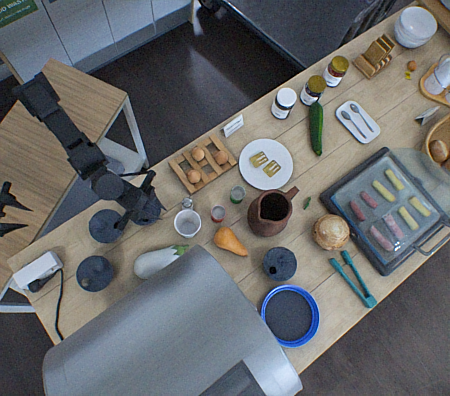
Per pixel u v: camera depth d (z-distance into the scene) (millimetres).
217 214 1190
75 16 1774
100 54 2087
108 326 762
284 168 1275
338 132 1348
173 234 1191
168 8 2128
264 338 711
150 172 952
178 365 682
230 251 1189
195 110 2205
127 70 2250
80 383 683
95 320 815
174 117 2181
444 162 1325
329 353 1860
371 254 1185
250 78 2301
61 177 1260
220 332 705
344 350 1869
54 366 731
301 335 1127
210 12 2393
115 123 2140
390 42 1332
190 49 2330
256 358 704
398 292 1978
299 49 2039
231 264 1177
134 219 921
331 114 1368
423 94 1422
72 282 1124
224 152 1211
